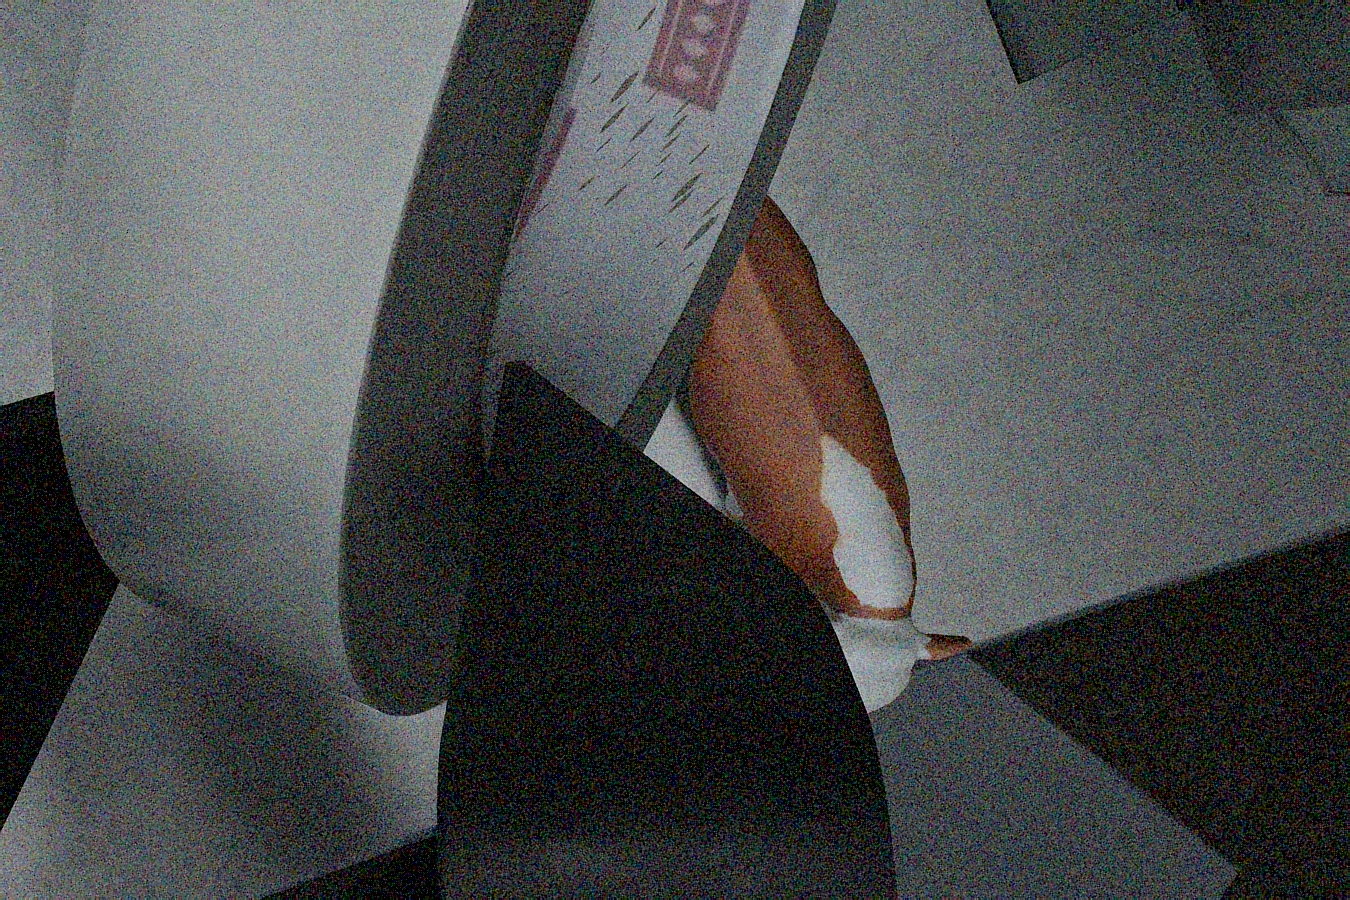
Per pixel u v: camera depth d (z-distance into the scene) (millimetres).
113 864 416
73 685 412
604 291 189
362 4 97
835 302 444
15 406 131
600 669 79
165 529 120
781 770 71
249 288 103
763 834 70
